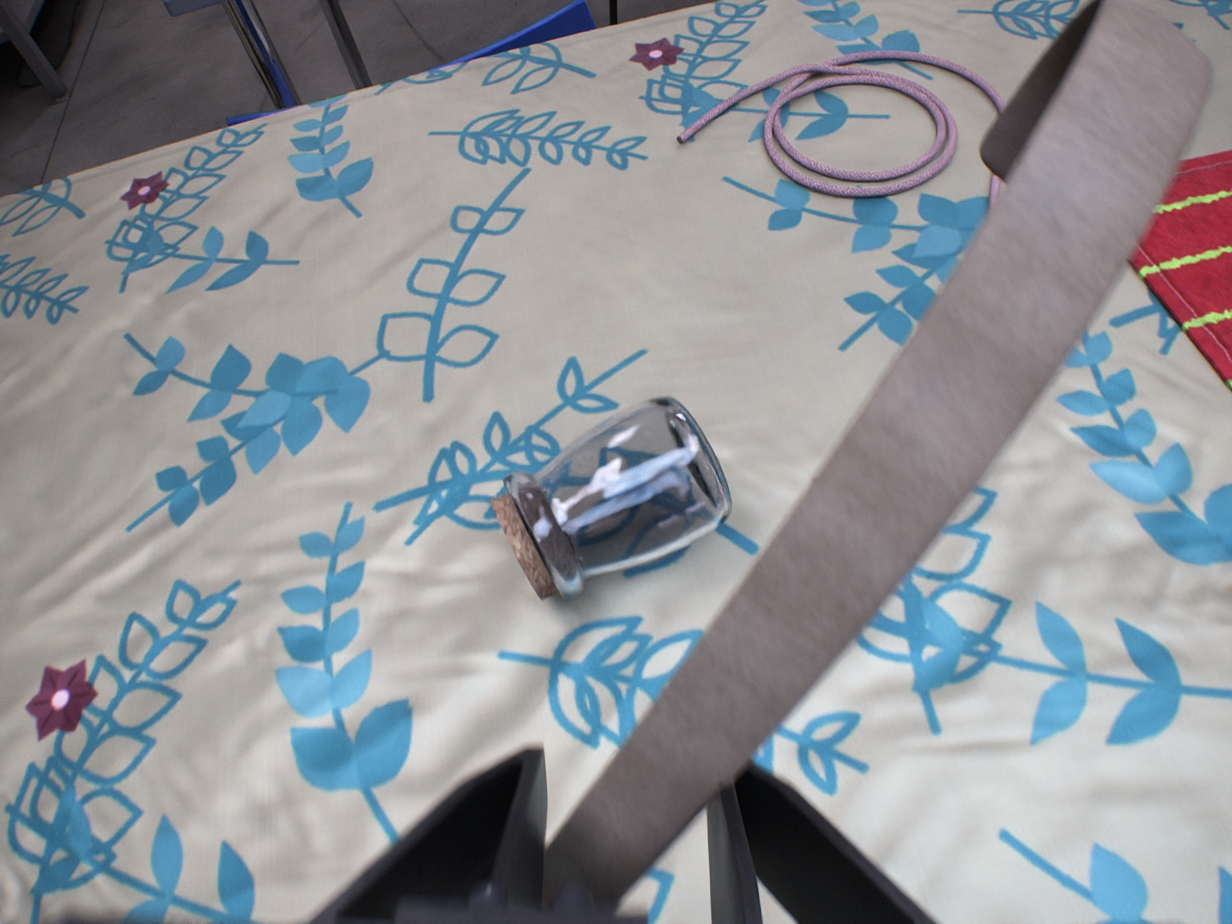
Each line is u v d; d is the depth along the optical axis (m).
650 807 0.127
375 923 0.103
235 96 2.207
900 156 0.469
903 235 0.437
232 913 0.302
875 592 0.108
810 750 0.308
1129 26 0.103
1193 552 0.326
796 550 0.108
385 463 0.403
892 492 0.104
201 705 0.349
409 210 0.500
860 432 0.104
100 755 0.342
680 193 0.476
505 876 0.099
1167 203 0.423
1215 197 0.421
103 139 2.199
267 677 0.352
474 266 0.466
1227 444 0.349
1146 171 0.098
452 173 0.513
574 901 0.076
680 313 0.428
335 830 0.315
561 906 0.076
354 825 0.315
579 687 0.333
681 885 0.290
